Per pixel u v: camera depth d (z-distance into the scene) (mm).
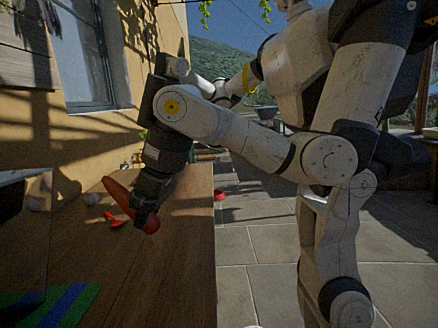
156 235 642
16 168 730
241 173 3628
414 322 1284
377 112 357
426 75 2862
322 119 381
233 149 388
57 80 903
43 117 845
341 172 342
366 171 575
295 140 403
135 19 2023
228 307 1370
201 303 426
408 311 1337
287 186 2995
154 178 399
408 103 557
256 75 838
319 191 646
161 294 452
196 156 4968
